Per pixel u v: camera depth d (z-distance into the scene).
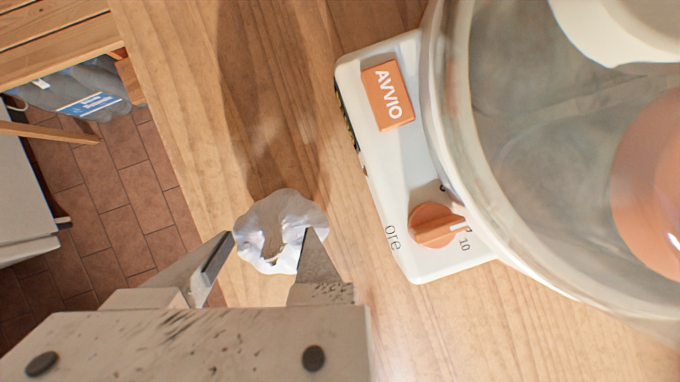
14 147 0.955
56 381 0.064
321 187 0.187
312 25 0.180
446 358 0.195
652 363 0.196
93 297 1.097
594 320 0.193
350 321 0.074
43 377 0.065
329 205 0.188
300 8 0.180
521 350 0.195
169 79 0.183
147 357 0.068
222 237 0.138
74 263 1.087
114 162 1.064
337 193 0.188
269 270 0.151
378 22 0.180
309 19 0.180
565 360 0.195
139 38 0.181
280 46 0.181
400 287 0.192
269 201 0.152
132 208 1.076
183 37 0.181
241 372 0.064
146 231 1.079
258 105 0.184
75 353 0.070
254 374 0.063
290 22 0.180
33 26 0.590
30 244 0.902
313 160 0.186
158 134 1.055
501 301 0.193
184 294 0.106
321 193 0.188
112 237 1.081
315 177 0.187
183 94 0.183
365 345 0.068
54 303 1.098
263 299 0.192
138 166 1.063
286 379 0.062
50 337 0.075
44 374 0.066
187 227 1.078
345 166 0.186
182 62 0.182
